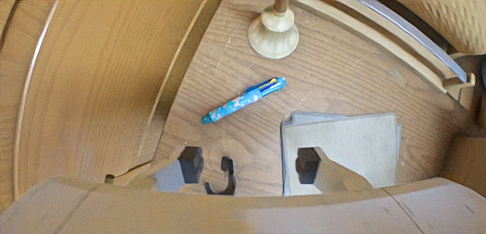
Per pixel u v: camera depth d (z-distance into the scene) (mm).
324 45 246
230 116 253
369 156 244
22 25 78
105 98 216
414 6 171
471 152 195
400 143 248
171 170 81
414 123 247
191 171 88
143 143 380
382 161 244
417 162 249
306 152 92
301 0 229
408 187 50
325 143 246
